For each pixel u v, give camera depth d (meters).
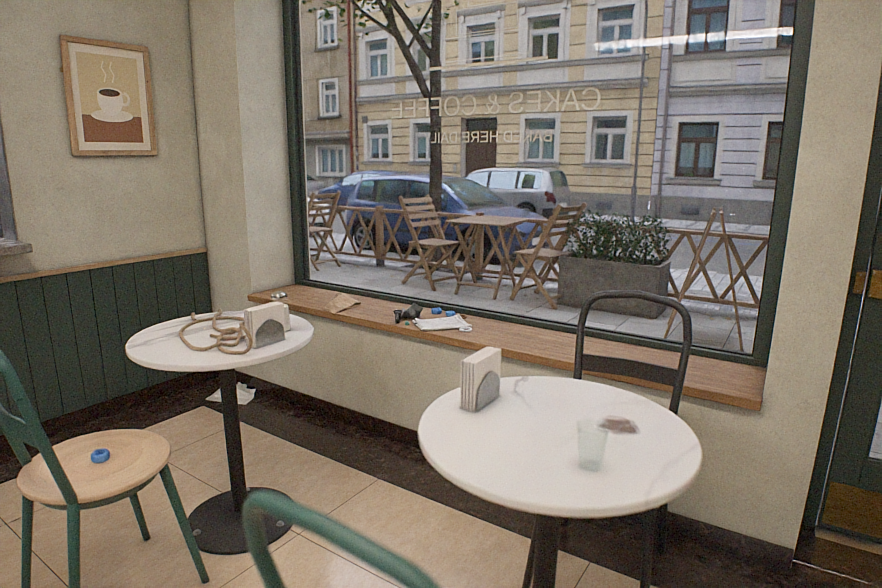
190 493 2.182
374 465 2.414
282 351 1.695
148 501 2.120
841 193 1.494
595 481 1.003
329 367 2.812
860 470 1.848
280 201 3.129
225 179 2.994
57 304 2.569
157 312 3.003
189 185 3.070
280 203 3.131
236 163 2.916
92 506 1.412
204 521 1.969
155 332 1.863
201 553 1.840
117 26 2.618
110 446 1.624
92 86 2.559
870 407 1.799
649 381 1.876
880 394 1.780
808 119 1.504
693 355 2.100
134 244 2.857
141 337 1.808
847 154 1.468
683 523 1.923
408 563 0.569
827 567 1.758
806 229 1.560
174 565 1.778
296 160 3.108
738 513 1.819
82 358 2.700
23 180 2.387
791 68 1.750
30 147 2.391
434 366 2.430
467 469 1.044
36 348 2.516
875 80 1.398
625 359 1.766
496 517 2.059
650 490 0.973
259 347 1.714
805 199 1.546
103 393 2.810
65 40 2.417
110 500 1.429
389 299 2.913
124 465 1.522
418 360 2.474
